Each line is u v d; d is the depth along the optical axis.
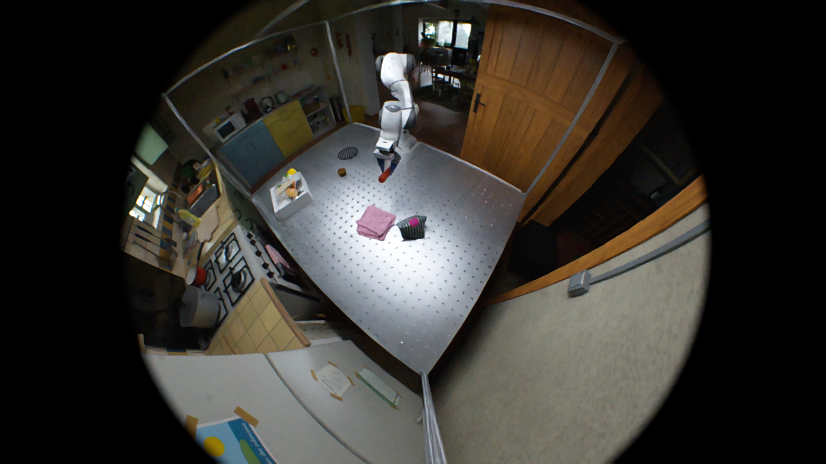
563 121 0.860
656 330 0.128
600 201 1.265
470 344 1.066
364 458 0.213
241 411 0.133
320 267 0.852
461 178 1.143
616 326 0.226
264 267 0.780
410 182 1.121
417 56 6.295
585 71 0.519
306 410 0.257
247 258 0.752
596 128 0.798
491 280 1.570
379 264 0.863
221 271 0.692
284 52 1.415
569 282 0.469
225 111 1.420
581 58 0.478
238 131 1.622
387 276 0.835
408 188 1.095
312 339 0.706
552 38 0.505
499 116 1.248
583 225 1.609
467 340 1.180
